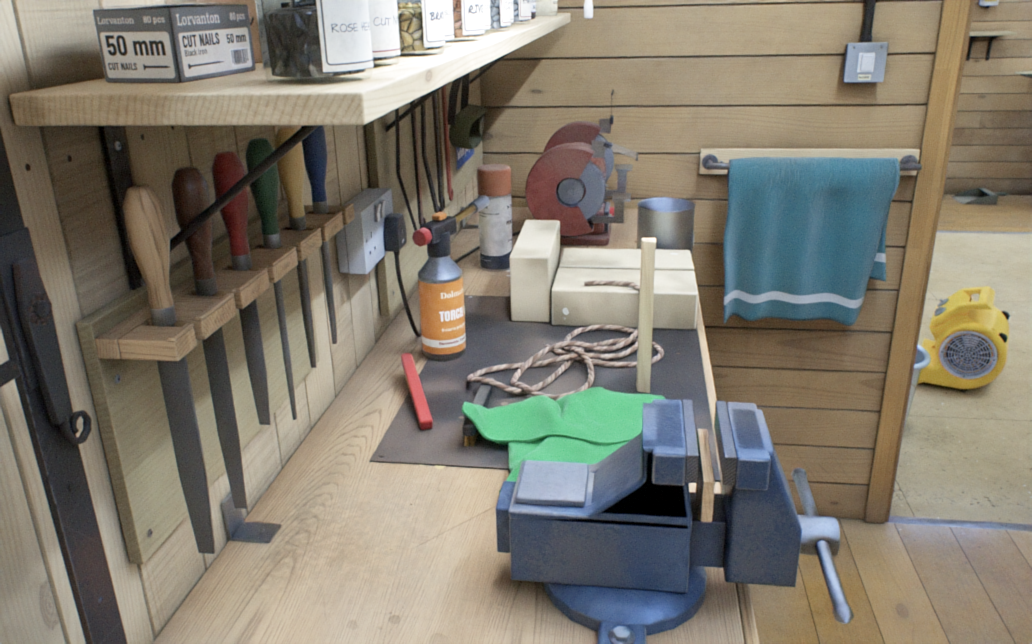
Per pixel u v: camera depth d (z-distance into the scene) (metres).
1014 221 5.250
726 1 1.953
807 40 1.958
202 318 0.648
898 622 2.005
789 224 2.018
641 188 2.138
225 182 0.729
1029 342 3.516
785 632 1.983
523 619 0.745
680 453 0.682
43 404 0.509
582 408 1.056
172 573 0.763
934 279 4.278
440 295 1.222
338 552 0.839
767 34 1.966
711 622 0.736
